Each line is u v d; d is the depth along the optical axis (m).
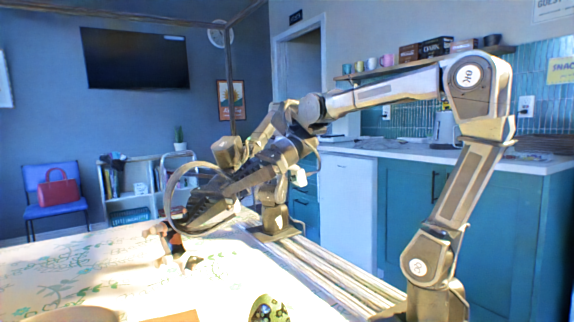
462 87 0.403
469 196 0.435
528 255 1.258
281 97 3.943
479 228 1.418
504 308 1.369
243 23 3.726
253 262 0.845
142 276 0.796
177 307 0.658
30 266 0.883
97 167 3.137
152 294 0.711
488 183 1.354
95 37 2.938
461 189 0.438
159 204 3.460
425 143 2.128
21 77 2.759
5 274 0.843
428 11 2.098
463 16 1.911
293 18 3.433
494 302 1.402
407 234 1.766
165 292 0.717
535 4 1.602
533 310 1.267
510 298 1.343
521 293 1.297
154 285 0.750
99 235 1.103
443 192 0.461
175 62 3.323
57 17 2.835
